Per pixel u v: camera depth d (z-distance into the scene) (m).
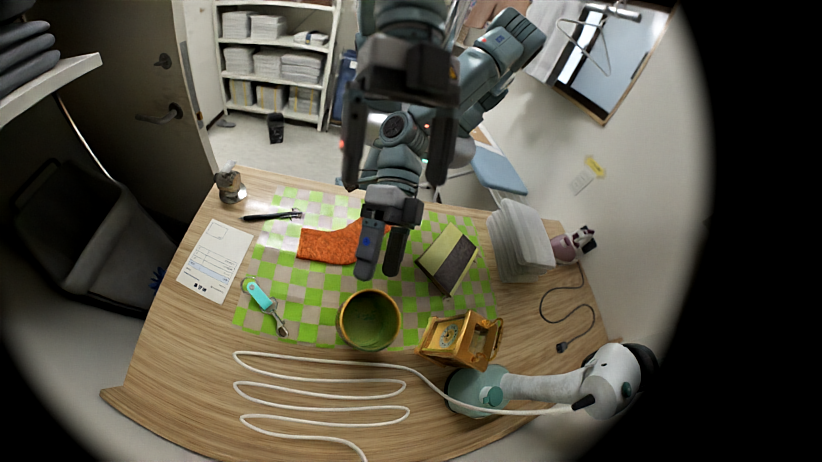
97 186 0.520
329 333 0.260
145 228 0.564
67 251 0.412
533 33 0.182
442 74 0.130
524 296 0.320
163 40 0.289
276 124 1.736
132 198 0.489
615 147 0.330
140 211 0.549
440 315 0.295
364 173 1.108
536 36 0.180
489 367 0.177
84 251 0.279
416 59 0.129
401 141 0.287
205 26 1.326
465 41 1.495
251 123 2.068
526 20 0.186
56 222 0.373
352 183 0.174
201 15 1.218
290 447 0.115
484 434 0.103
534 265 0.306
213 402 0.140
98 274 0.310
